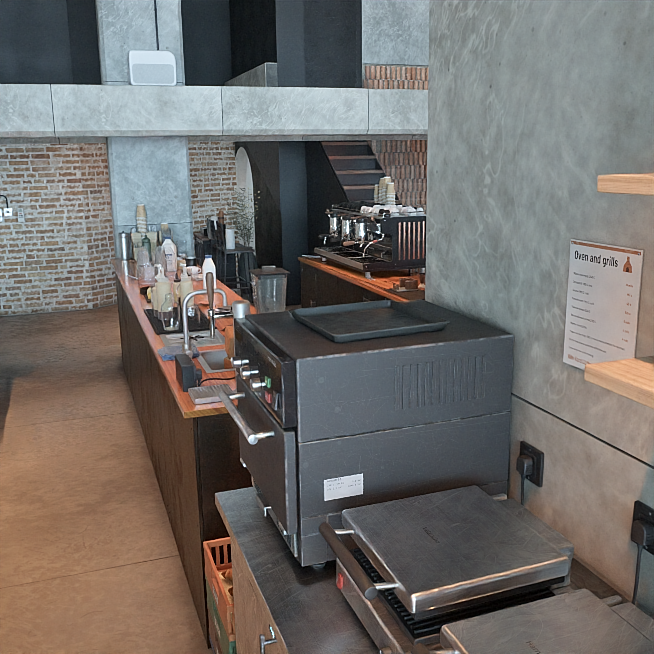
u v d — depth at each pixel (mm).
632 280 1304
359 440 1551
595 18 1333
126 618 2880
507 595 1264
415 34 9666
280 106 5793
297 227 8746
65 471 4258
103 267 8961
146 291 4549
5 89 5100
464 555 1302
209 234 8995
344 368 1502
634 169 1279
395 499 1616
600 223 1376
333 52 9330
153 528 3587
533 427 1647
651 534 1295
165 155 6233
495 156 1690
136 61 5788
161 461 3744
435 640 1230
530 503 1685
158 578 3156
